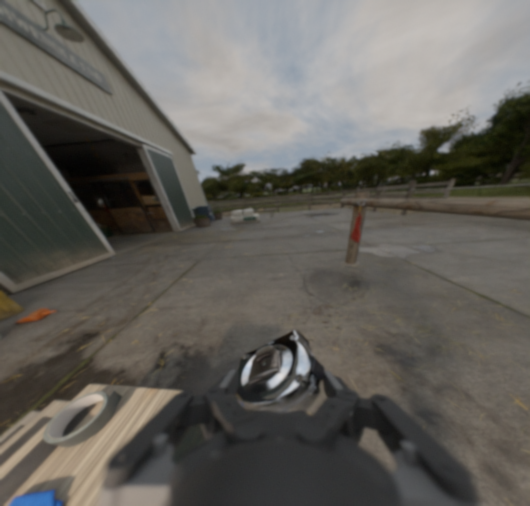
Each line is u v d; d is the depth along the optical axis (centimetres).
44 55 292.1
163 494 6.4
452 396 79.9
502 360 94.1
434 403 77.8
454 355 98.9
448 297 150.0
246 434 7.4
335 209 1050.3
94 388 45.3
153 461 7.5
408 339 111.7
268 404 13.2
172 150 667.8
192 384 94.3
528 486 55.0
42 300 202.0
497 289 155.7
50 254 265.1
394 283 178.9
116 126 411.8
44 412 56.0
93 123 364.4
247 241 411.8
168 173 610.0
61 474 30.8
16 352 126.7
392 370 93.4
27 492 29.1
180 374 100.4
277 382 14.3
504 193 1135.4
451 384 84.7
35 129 431.0
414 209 107.8
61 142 519.6
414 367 94.0
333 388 12.6
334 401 10.2
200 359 109.1
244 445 5.3
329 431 7.7
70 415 38.6
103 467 31.2
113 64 433.3
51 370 109.7
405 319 128.5
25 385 101.2
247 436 7.3
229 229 610.8
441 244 285.0
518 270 185.2
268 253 309.2
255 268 246.5
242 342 119.6
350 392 11.7
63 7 329.7
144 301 182.3
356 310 142.8
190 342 123.2
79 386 98.1
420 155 3233.1
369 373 92.8
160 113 599.6
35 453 33.7
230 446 7.6
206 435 10.4
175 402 10.9
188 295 187.4
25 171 248.0
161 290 203.4
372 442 67.3
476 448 63.7
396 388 84.8
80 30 358.3
